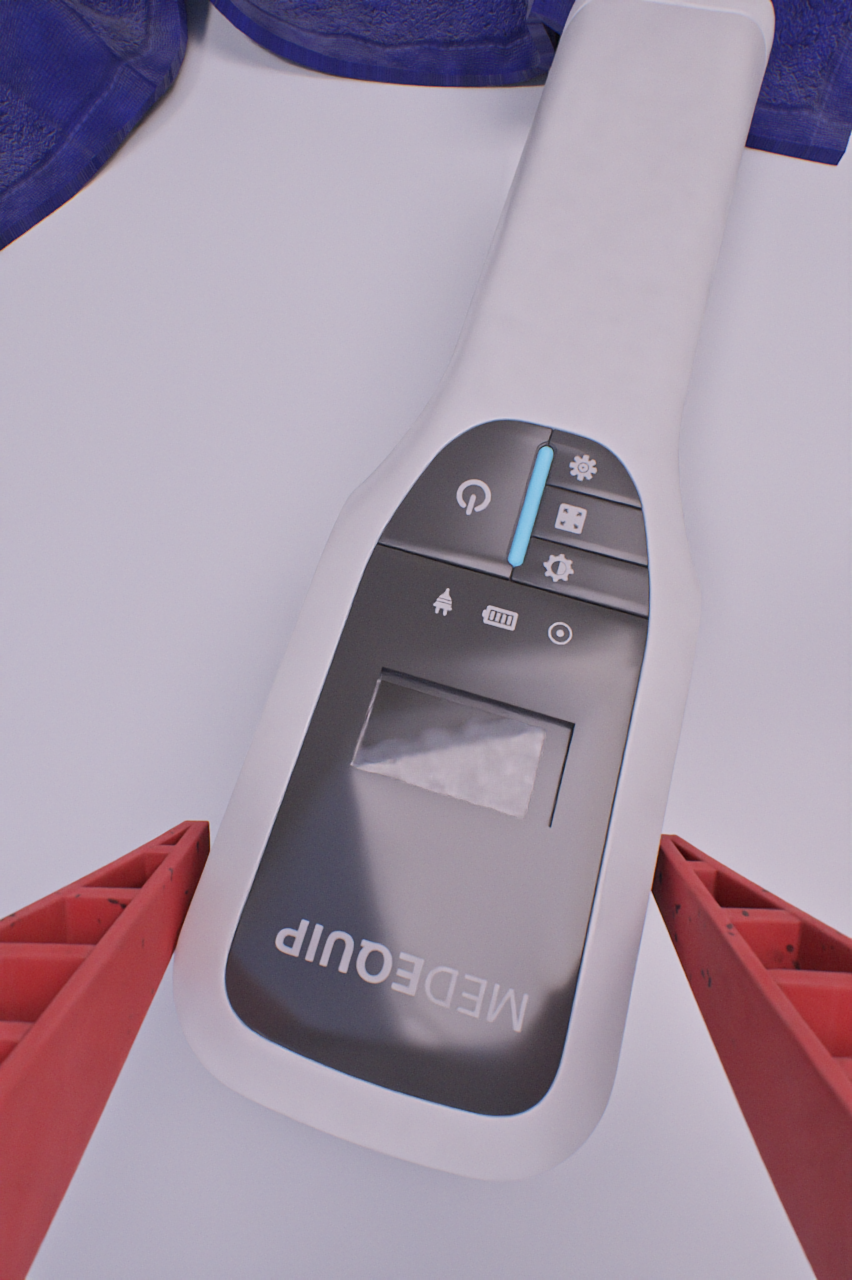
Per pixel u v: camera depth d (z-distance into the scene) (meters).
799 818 0.180
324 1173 0.158
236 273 0.231
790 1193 0.087
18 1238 0.080
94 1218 0.156
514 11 0.247
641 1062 0.164
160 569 0.200
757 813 0.180
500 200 0.239
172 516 0.205
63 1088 0.087
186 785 0.183
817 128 0.241
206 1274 0.153
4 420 0.215
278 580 0.199
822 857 0.177
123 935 0.103
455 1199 0.157
